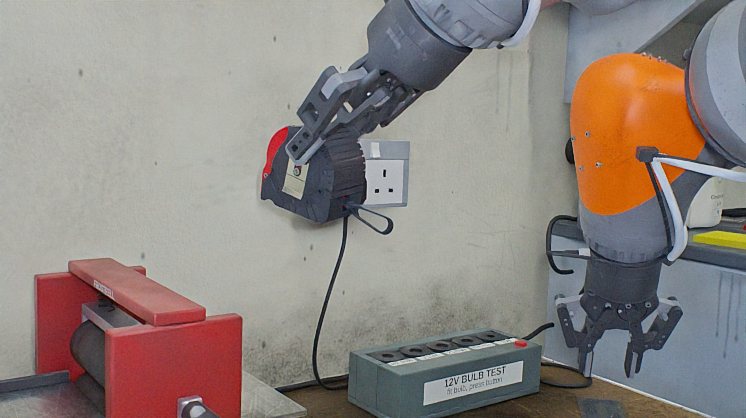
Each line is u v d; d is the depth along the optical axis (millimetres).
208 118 877
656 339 856
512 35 600
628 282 792
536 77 1185
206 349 566
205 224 890
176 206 867
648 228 741
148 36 826
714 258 981
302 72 942
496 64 1132
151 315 543
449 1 544
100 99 804
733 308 968
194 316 558
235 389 585
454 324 1143
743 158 581
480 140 1131
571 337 864
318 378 938
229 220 908
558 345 1199
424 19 575
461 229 1129
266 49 910
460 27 559
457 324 1147
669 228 728
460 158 1112
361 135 693
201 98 869
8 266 770
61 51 776
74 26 781
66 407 630
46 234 788
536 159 1206
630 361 876
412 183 1065
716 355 989
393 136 1036
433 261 1104
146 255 853
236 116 897
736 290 964
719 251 976
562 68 1217
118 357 528
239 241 918
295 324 979
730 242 1008
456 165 1109
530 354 970
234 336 579
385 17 591
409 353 926
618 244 761
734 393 972
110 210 824
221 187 897
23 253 777
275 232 946
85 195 807
